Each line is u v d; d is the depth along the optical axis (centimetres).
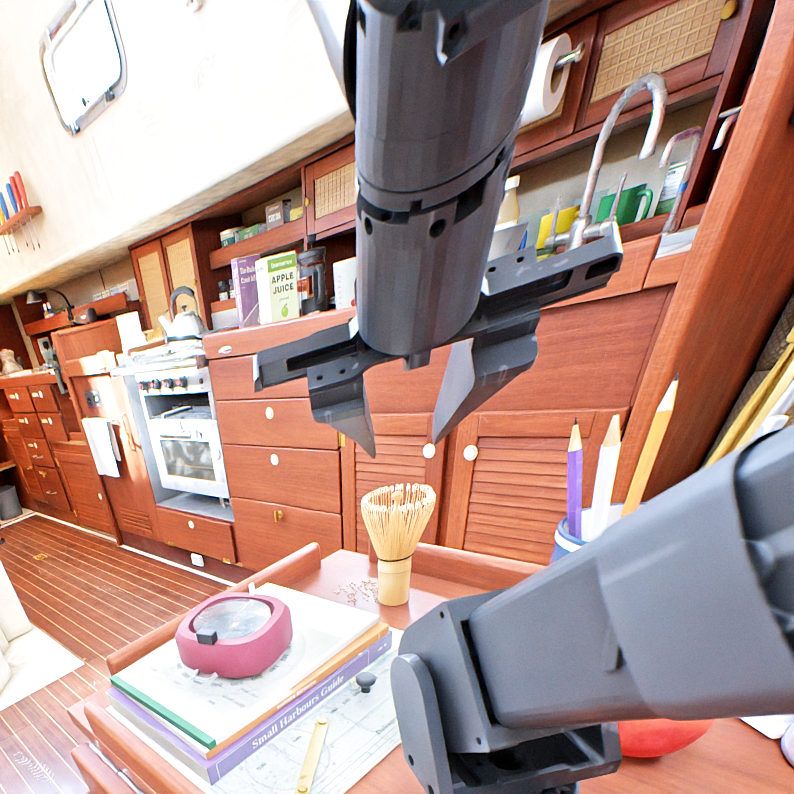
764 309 106.2
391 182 18.9
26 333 340.0
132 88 157.2
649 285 85.1
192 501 235.7
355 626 40.4
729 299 92.3
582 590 12.9
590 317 93.1
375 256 21.5
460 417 29.9
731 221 77.3
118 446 241.9
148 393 207.5
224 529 208.4
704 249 79.4
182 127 153.0
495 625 17.0
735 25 99.2
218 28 131.6
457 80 16.3
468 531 129.2
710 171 111.5
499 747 18.3
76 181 196.0
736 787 27.3
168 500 244.6
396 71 16.5
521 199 149.1
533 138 122.8
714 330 94.3
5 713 180.3
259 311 156.9
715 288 86.3
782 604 8.8
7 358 323.5
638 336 89.9
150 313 248.5
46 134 192.7
